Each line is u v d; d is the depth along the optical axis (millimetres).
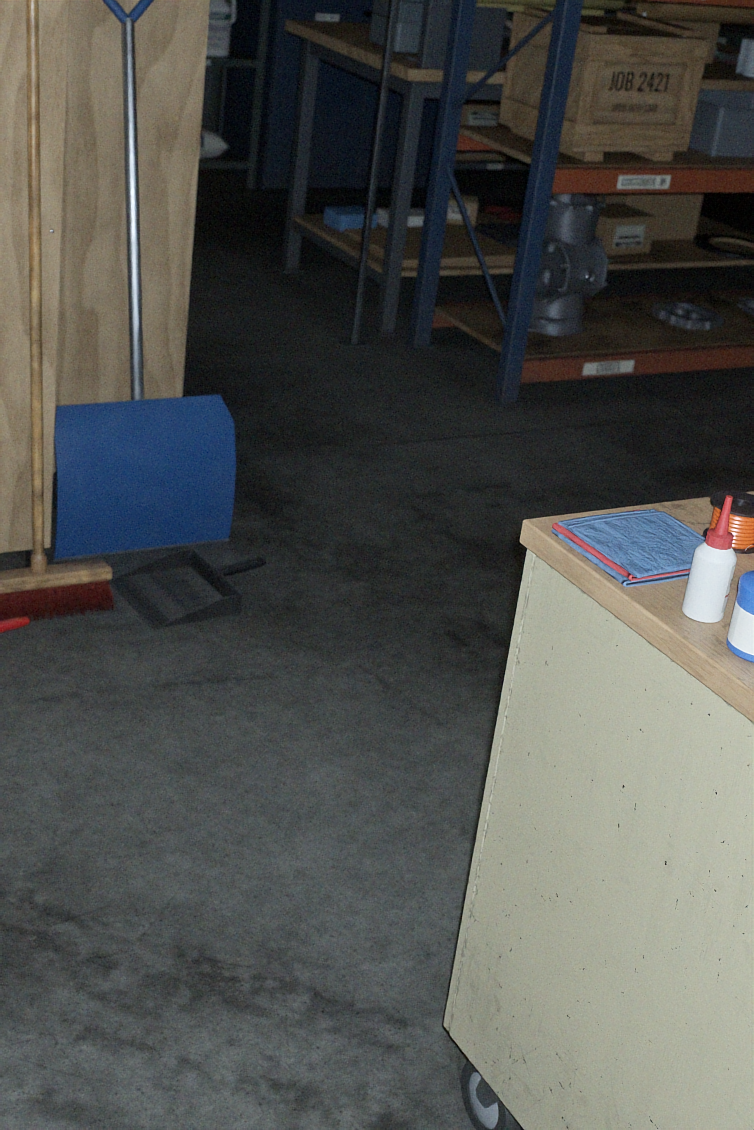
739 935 1673
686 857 1735
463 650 3587
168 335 3979
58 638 3420
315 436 4643
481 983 2144
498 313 5061
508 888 2057
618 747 1818
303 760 3109
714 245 6360
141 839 2822
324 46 5587
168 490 3797
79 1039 2368
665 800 1755
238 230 6601
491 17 5191
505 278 6426
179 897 2690
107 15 3564
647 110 4996
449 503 4321
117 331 3908
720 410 5280
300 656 3474
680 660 1699
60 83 3177
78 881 2697
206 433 3811
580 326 5383
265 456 4463
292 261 6141
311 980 2544
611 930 1871
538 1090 2051
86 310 3846
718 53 6397
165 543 3862
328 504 4219
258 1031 2427
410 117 5258
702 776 1696
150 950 2563
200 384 4917
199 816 2904
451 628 3674
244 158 7274
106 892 2679
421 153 7576
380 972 2581
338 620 3644
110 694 3242
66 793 2919
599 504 4439
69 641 3414
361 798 3016
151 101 3698
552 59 4634
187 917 2646
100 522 3743
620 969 1864
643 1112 1858
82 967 2508
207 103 7513
